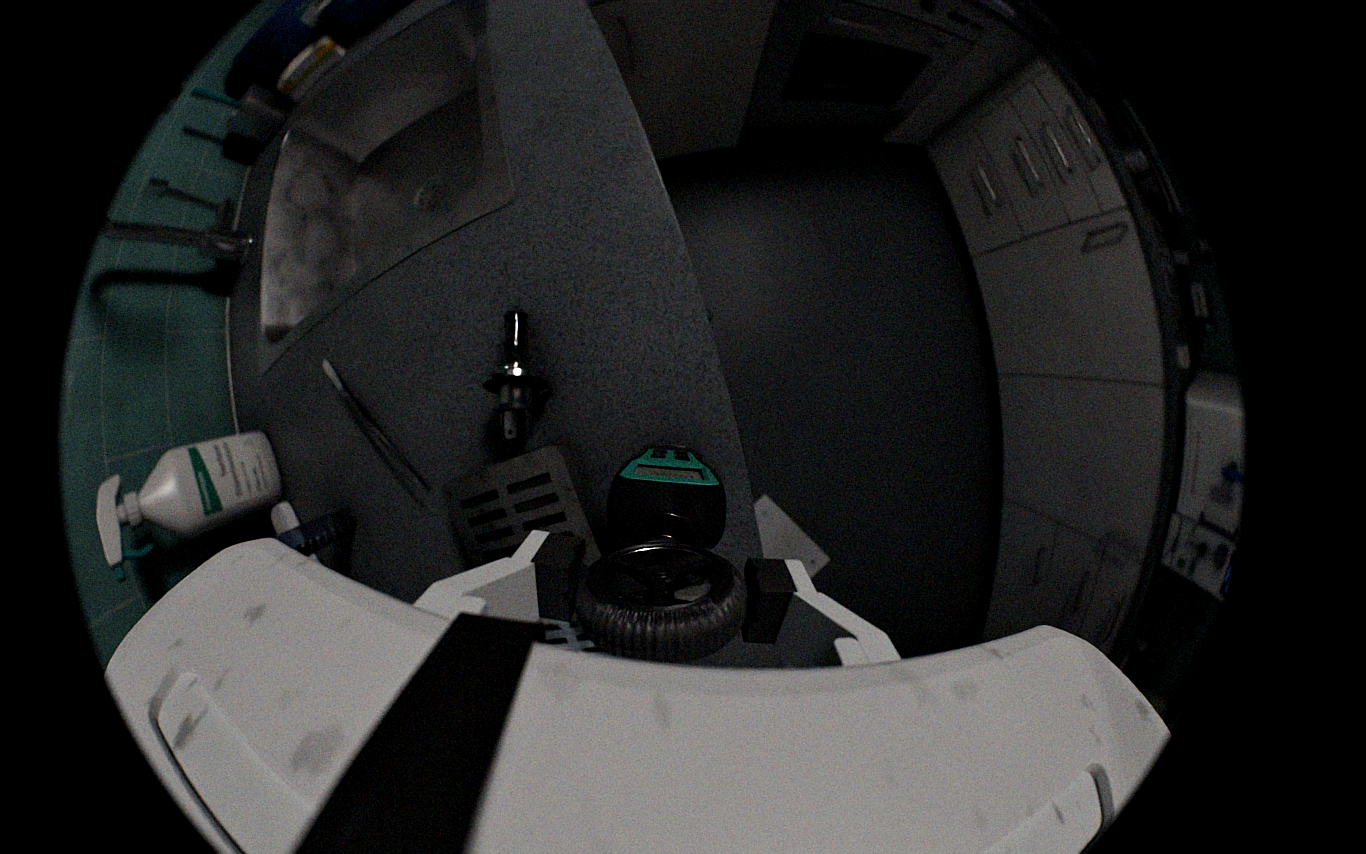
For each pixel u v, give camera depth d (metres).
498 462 0.226
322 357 0.243
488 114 0.197
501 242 0.220
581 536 0.216
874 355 1.075
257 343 0.244
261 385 0.253
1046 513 0.759
